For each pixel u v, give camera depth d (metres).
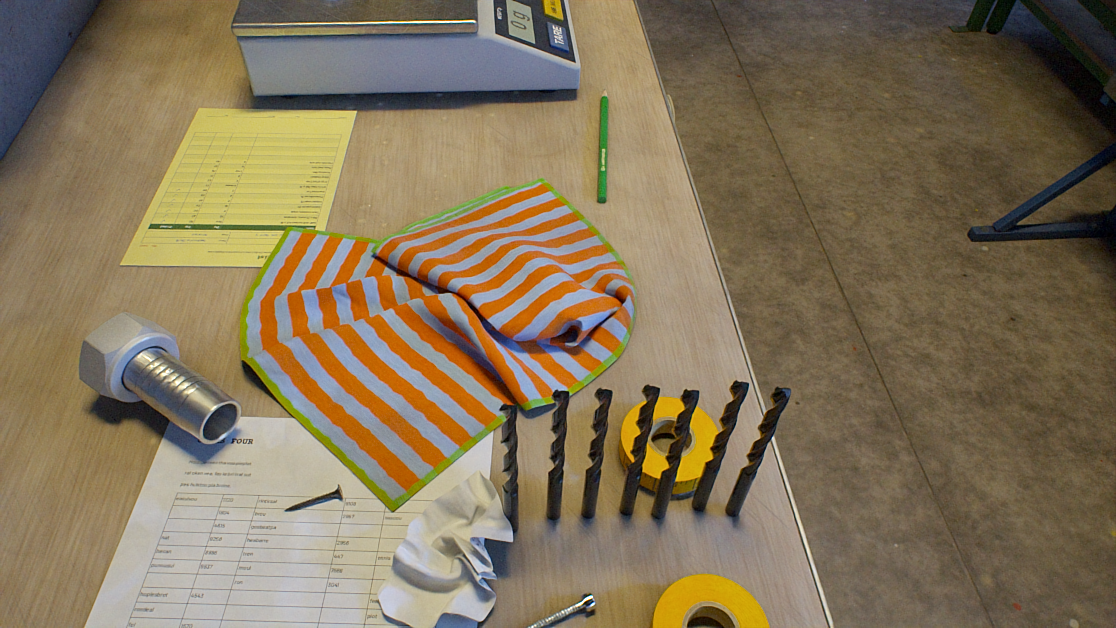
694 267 0.615
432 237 0.609
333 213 0.645
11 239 0.614
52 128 0.711
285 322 0.562
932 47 2.631
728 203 2.060
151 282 0.587
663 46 2.585
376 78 0.730
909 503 1.488
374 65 0.719
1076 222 2.050
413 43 0.706
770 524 0.470
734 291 1.847
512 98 0.764
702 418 0.500
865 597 1.364
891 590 1.374
